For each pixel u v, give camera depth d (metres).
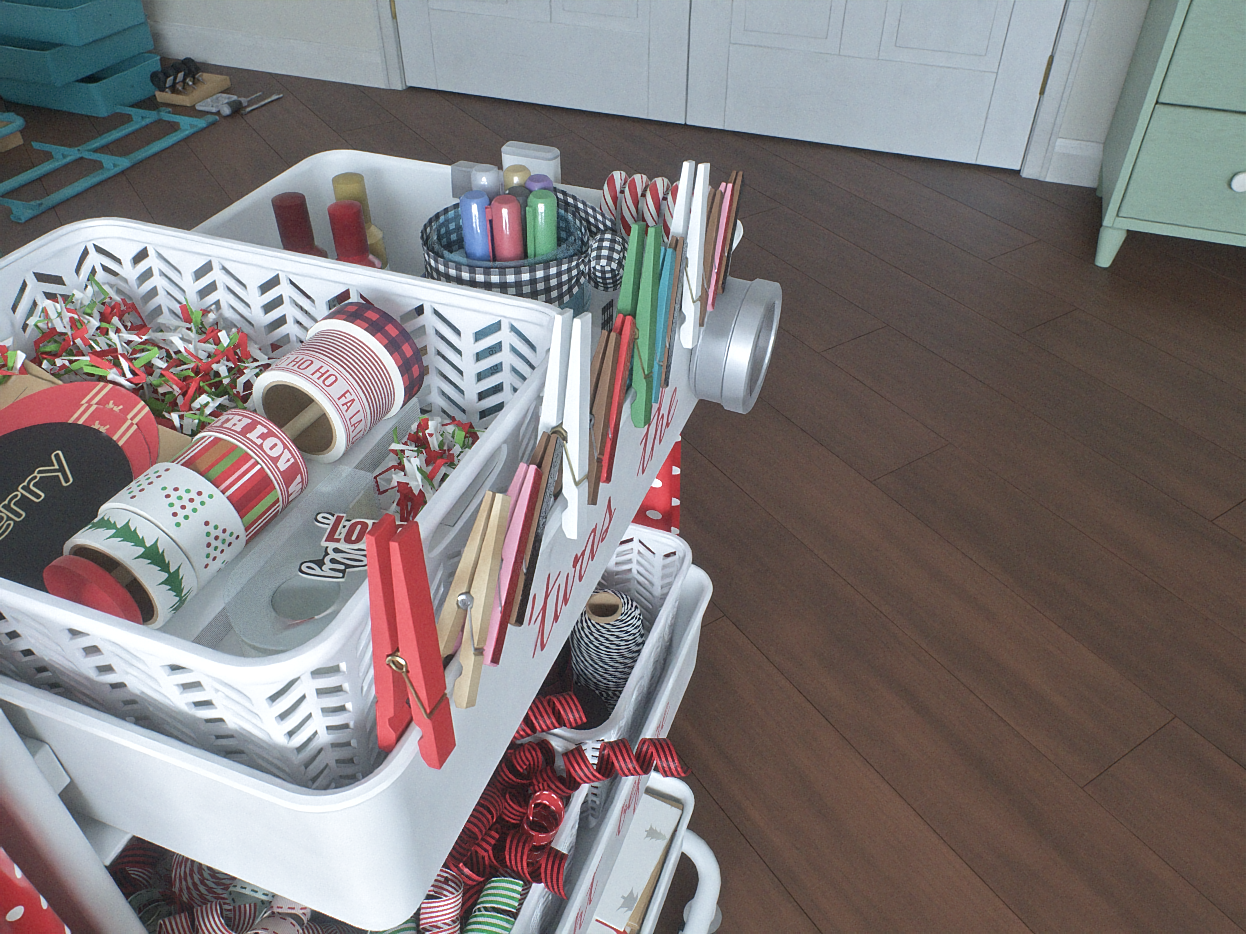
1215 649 1.309
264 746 0.294
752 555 1.445
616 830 0.624
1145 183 1.977
